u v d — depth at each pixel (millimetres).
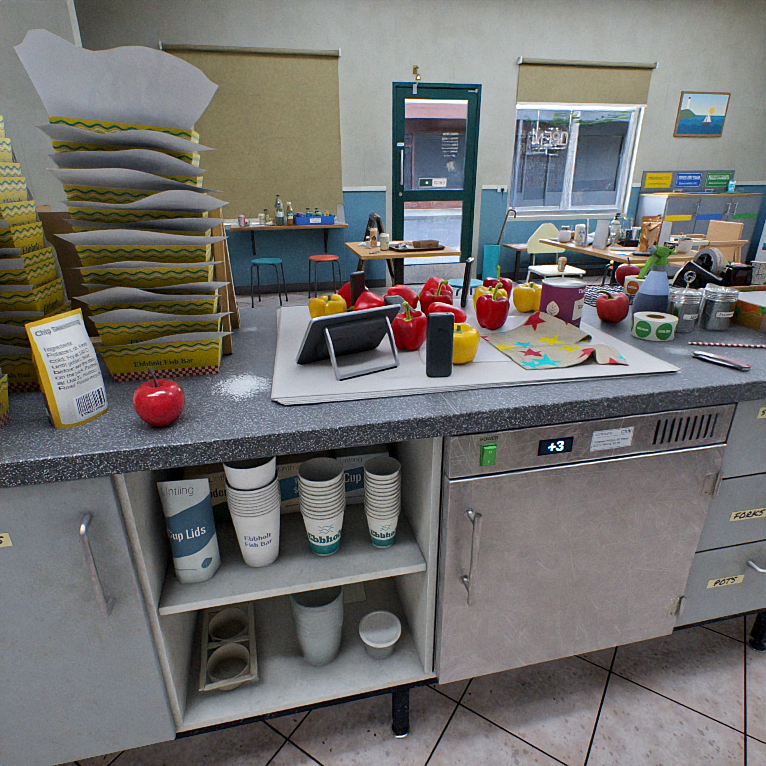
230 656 1146
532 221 6078
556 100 5595
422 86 5268
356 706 1287
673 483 1009
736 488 1081
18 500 746
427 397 903
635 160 6073
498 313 1225
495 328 1250
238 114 4990
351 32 4952
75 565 806
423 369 1011
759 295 1408
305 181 5347
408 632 1213
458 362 1024
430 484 930
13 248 827
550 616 1079
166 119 832
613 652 1425
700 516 1064
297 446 801
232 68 4840
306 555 1032
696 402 949
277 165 5234
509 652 1094
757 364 1044
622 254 3304
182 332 965
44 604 820
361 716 1263
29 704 888
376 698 1306
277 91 4991
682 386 940
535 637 1094
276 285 5692
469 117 5485
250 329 1304
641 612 1142
